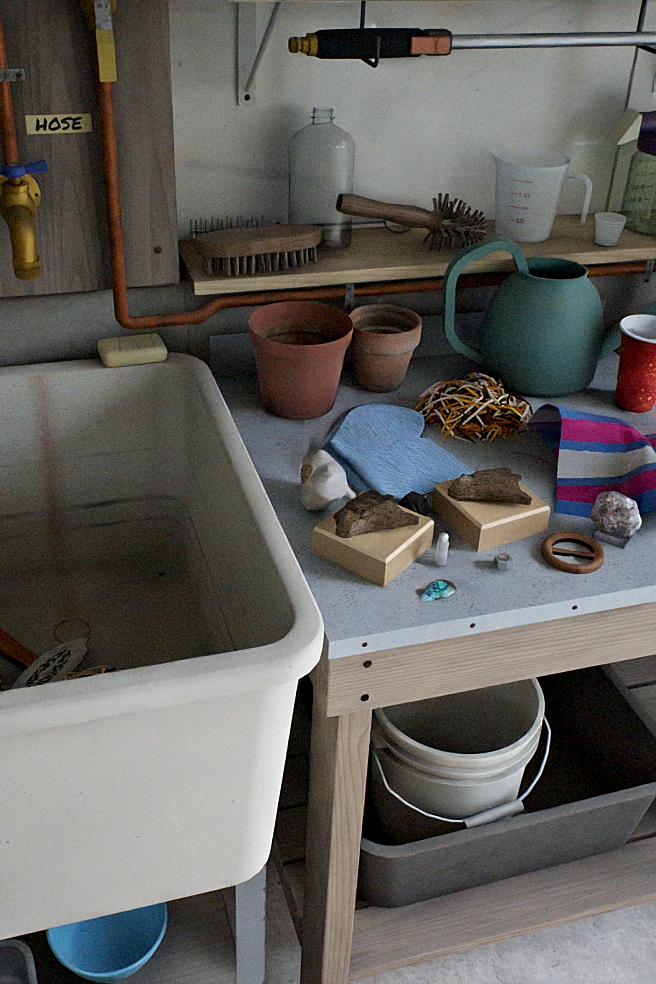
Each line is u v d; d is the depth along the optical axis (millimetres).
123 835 951
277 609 955
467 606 1015
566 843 1460
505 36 1176
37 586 1394
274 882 1674
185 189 1358
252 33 1272
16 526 1348
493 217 1511
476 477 1111
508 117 1434
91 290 1292
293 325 1342
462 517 1097
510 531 1095
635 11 1405
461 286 1419
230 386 1371
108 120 1130
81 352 1332
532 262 1372
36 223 1188
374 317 1389
